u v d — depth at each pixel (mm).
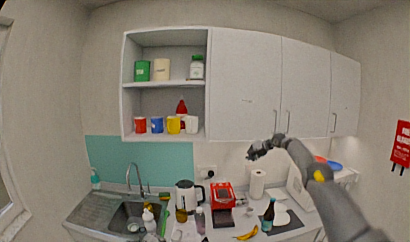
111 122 1019
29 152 374
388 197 635
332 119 954
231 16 1007
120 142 1057
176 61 1006
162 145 1118
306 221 872
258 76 815
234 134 858
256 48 782
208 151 1189
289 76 842
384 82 722
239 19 1020
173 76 1025
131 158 1096
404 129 557
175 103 1065
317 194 304
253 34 762
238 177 1276
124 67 713
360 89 959
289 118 851
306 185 371
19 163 275
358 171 988
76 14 599
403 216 447
